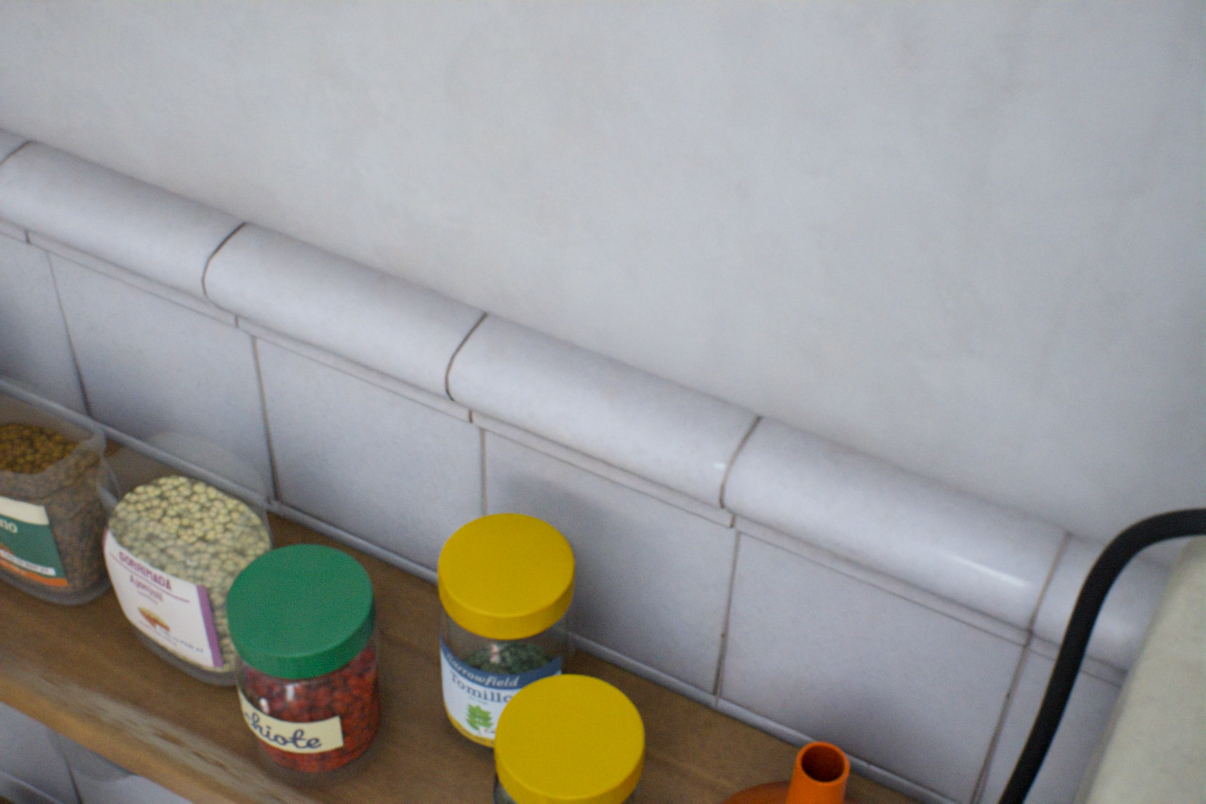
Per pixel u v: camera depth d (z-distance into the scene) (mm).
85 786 1094
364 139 584
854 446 561
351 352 614
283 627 598
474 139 557
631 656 690
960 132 463
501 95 539
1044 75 440
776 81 483
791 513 552
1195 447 492
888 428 548
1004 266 484
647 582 652
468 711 638
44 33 634
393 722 672
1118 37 423
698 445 565
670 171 524
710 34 484
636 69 505
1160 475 505
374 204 603
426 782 652
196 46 596
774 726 672
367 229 613
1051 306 485
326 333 614
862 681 626
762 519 561
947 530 538
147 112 633
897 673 612
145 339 720
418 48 544
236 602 606
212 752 660
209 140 626
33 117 671
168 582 641
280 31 570
